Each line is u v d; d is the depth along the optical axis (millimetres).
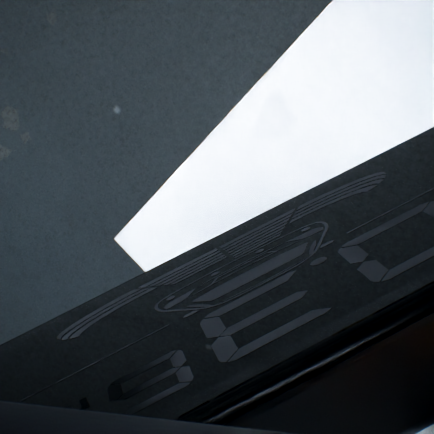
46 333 168
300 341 126
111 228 1568
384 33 424
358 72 432
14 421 53
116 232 1567
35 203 1606
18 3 1515
